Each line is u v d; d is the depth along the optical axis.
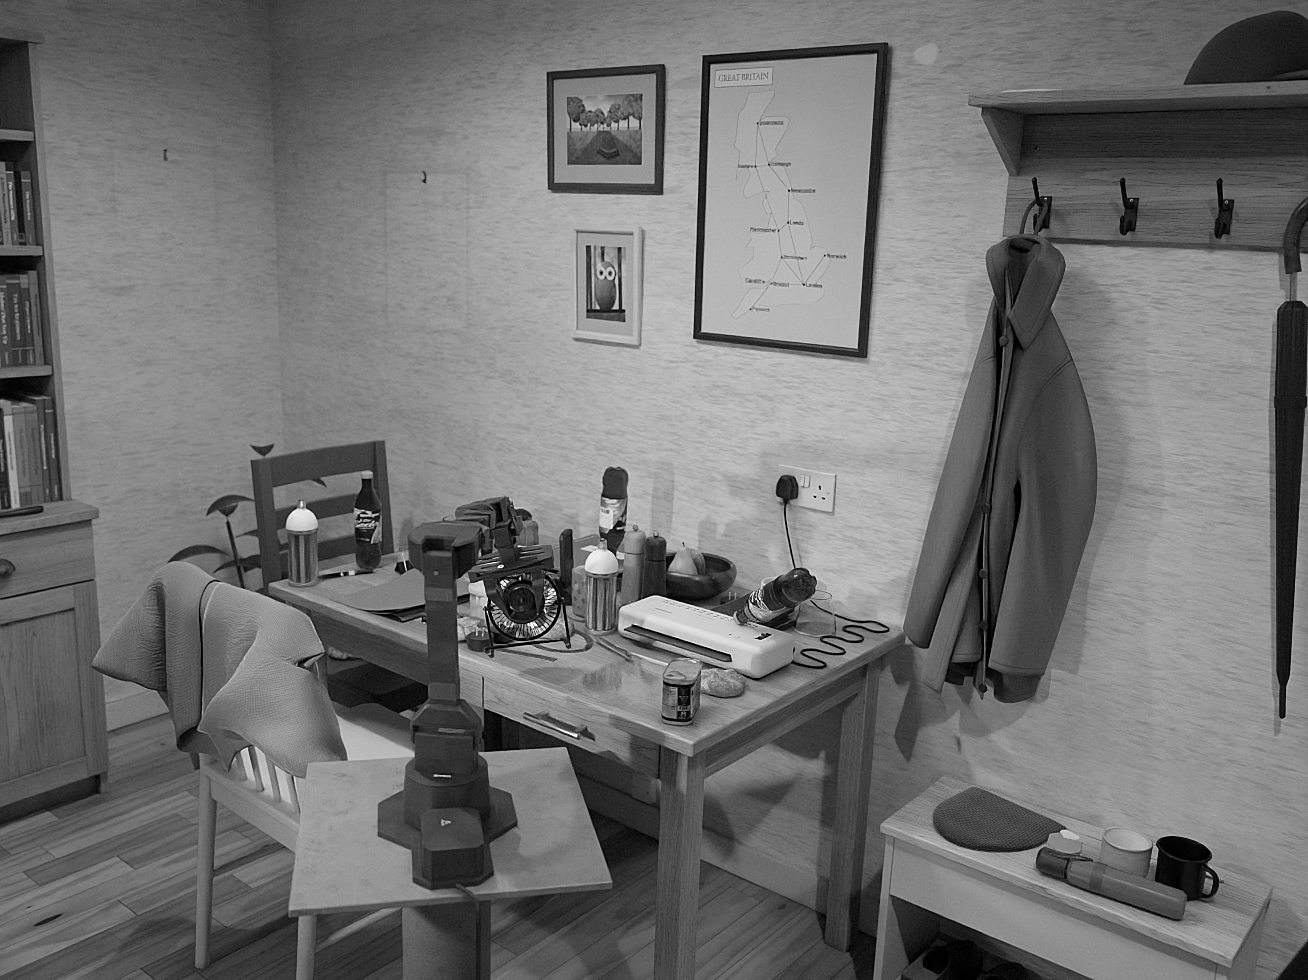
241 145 3.580
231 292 3.637
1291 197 1.913
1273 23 1.765
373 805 1.807
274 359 3.795
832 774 2.684
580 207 2.904
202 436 3.643
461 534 1.663
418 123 3.227
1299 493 1.952
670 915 2.053
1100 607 2.234
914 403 2.414
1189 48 1.992
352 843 1.696
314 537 2.627
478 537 1.689
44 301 2.952
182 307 3.521
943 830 2.231
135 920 2.627
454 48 3.096
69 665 3.036
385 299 3.431
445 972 1.765
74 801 3.137
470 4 3.035
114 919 2.628
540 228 2.999
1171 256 2.060
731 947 2.610
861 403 2.492
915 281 2.372
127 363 3.419
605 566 2.358
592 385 2.968
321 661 2.687
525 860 1.668
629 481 2.939
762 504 2.693
